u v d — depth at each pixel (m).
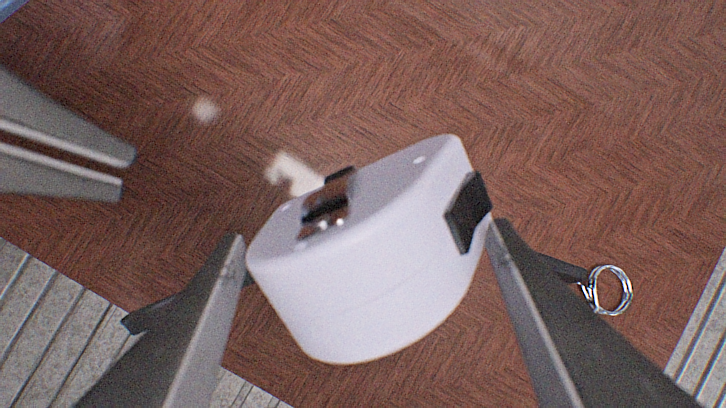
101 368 0.394
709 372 0.448
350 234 0.078
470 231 0.096
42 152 0.396
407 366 0.416
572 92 0.444
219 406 0.401
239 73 0.415
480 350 0.423
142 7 0.410
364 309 0.082
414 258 0.083
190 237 0.404
